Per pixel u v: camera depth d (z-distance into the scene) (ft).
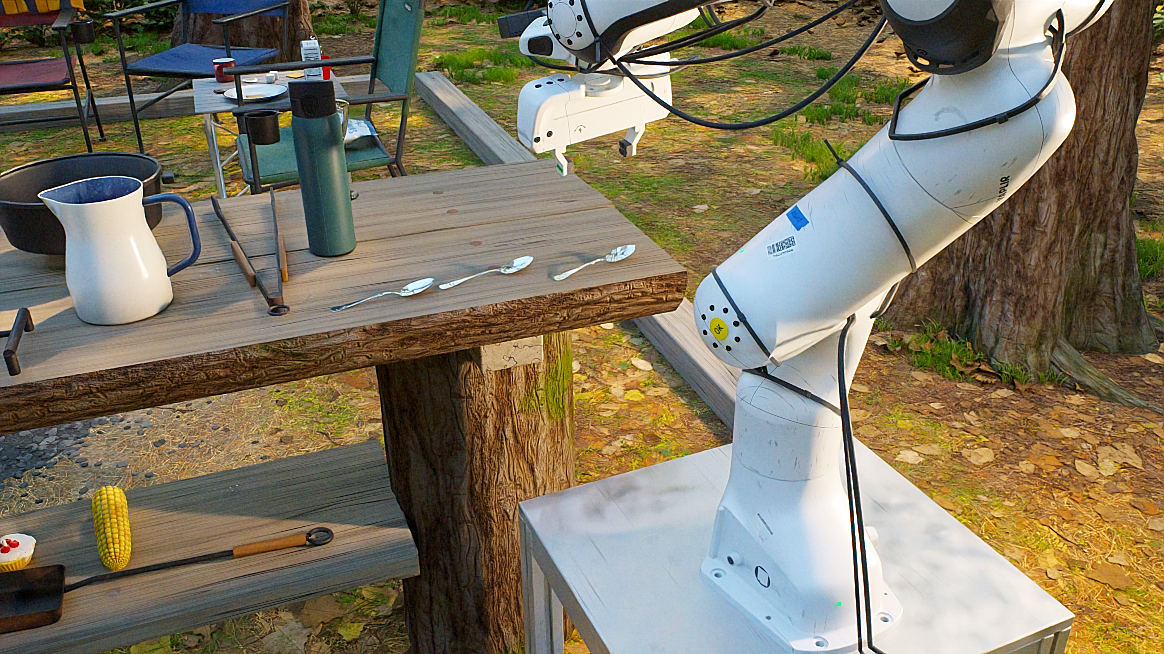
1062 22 2.309
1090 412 7.941
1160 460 7.341
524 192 5.239
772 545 3.223
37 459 7.476
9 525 5.079
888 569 3.498
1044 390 8.254
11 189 4.459
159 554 4.866
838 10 2.602
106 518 4.887
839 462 4.086
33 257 4.496
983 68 2.307
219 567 4.777
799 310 2.758
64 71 13.390
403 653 5.679
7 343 3.502
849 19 23.765
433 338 4.004
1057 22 2.341
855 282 2.726
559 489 5.280
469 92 17.678
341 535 4.985
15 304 4.053
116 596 4.602
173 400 3.785
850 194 2.652
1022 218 8.244
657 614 3.308
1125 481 7.102
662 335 8.787
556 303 4.119
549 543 3.640
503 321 4.078
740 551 3.364
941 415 7.919
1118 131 8.085
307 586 4.691
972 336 8.806
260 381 3.862
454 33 22.727
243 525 5.063
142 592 4.625
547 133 3.744
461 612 5.258
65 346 3.719
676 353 8.548
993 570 3.489
